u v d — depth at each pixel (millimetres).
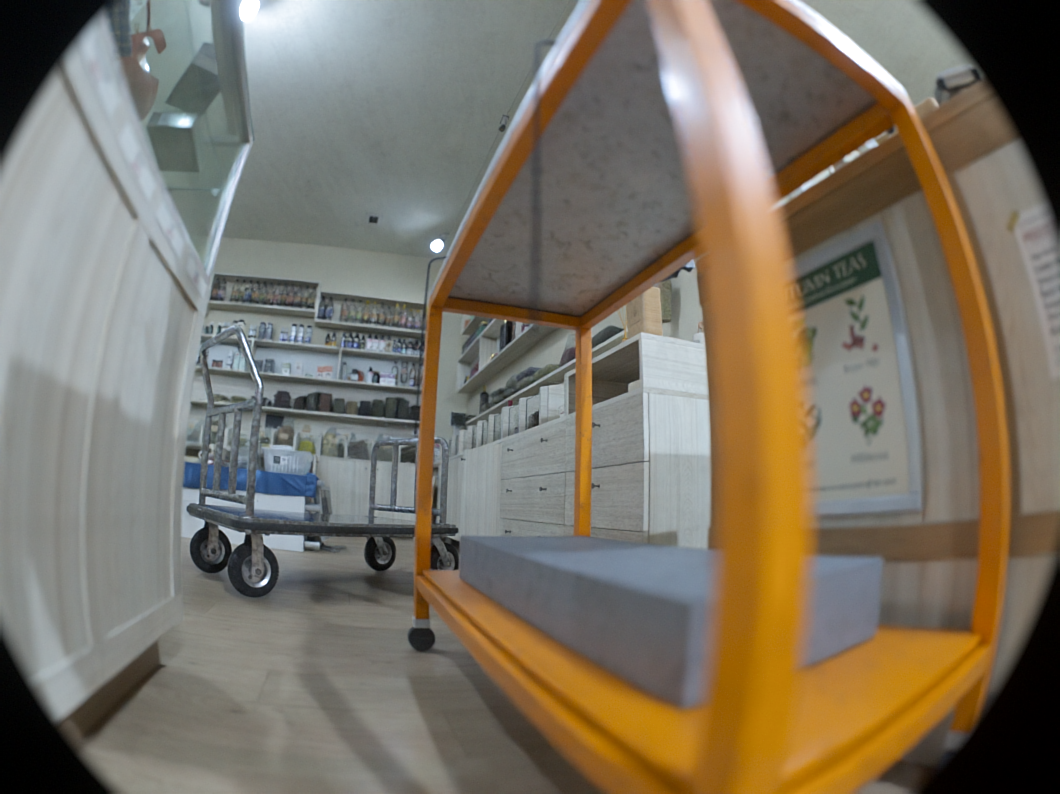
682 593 393
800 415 222
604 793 498
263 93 2963
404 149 3849
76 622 375
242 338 1573
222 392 4799
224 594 1446
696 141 269
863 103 514
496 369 4501
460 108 3367
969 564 405
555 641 590
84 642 384
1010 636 311
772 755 184
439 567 2249
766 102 572
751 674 190
